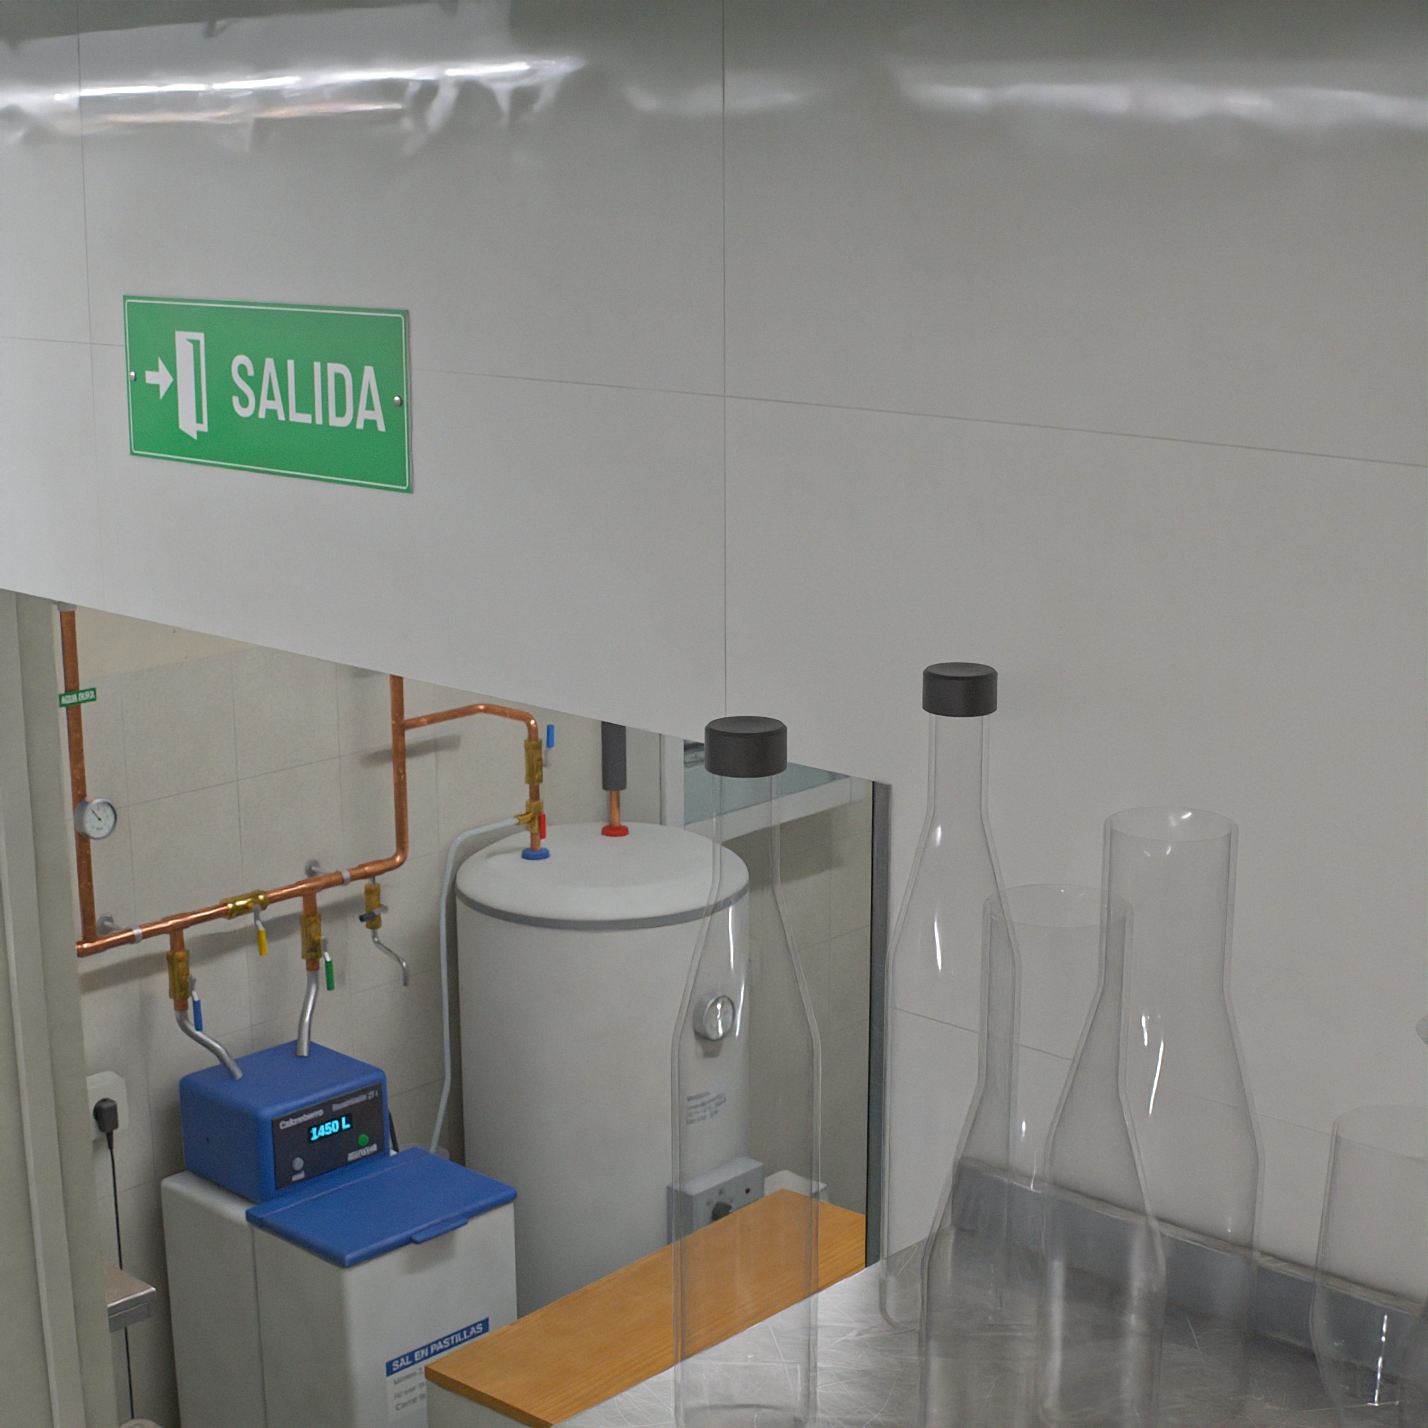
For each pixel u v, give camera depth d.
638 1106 3.861
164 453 1.647
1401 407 1.022
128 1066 3.685
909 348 1.198
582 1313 3.401
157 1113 3.739
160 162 1.596
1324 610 1.066
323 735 3.860
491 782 4.142
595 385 1.353
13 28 1.691
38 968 2.099
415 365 1.454
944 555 1.207
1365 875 1.076
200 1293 3.690
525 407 1.395
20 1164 2.130
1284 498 1.070
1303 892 1.100
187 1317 3.731
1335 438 1.047
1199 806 1.130
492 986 3.879
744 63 1.237
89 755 3.545
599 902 3.795
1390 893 1.068
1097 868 1.177
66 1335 2.180
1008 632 1.189
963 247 1.164
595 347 1.347
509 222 1.377
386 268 1.457
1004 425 1.168
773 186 1.239
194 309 1.595
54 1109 2.134
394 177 1.437
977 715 1.068
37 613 2.055
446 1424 3.247
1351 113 1.012
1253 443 1.076
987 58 1.134
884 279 1.201
